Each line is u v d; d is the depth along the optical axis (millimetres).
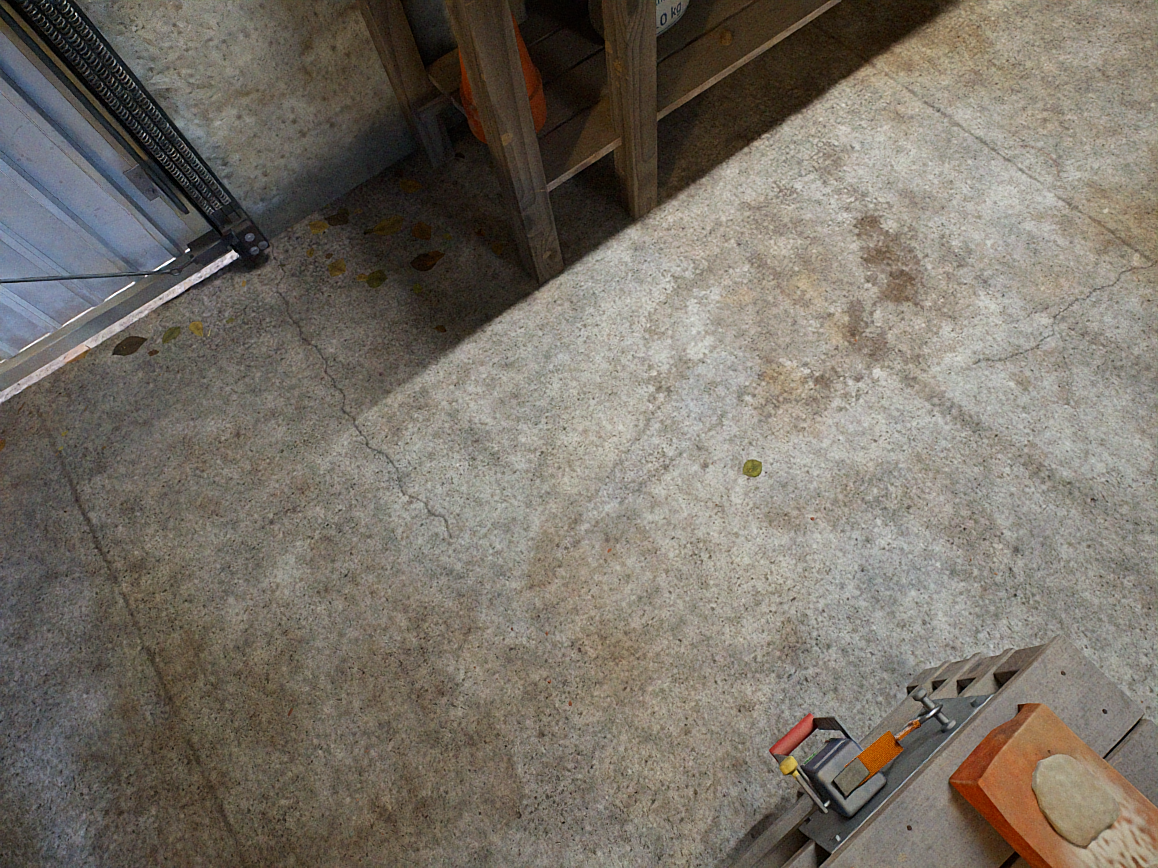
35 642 1332
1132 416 1342
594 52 1527
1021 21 1780
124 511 1427
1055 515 1278
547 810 1152
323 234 1678
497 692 1232
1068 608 1213
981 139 1639
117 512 1427
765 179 1640
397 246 1645
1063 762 672
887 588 1250
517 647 1260
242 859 1158
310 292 1612
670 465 1375
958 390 1391
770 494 1336
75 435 1508
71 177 1370
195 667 1290
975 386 1392
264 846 1163
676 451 1386
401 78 1492
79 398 1545
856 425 1378
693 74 1474
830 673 1202
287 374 1528
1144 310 1429
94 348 1596
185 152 1360
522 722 1209
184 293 1640
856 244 1548
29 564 1397
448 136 1686
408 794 1177
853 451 1358
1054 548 1255
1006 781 678
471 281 1588
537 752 1188
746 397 1421
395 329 1552
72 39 1120
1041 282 1474
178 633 1317
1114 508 1275
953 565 1257
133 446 1486
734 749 1166
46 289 1497
